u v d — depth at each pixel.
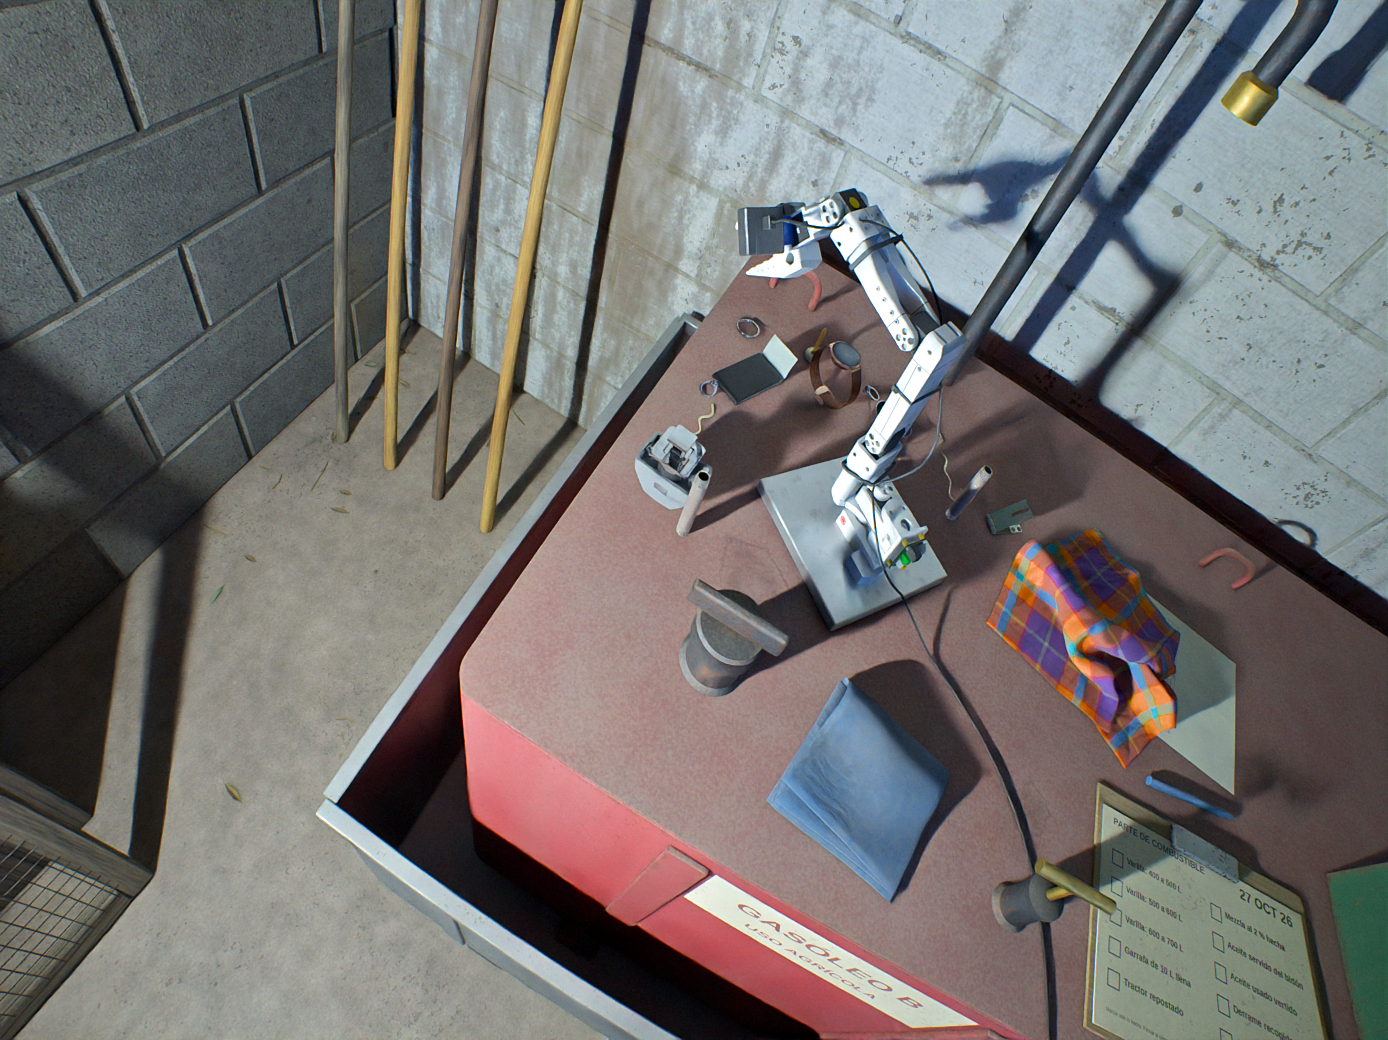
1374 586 1.205
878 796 0.651
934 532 0.885
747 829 0.616
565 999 0.957
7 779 0.957
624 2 1.178
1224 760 0.816
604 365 1.780
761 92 1.183
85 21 0.858
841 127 1.163
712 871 0.618
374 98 1.444
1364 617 1.256
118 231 1.031
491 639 0.645
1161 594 0.954
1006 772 0.721
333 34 1.252
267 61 1.145
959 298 1.262
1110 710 0.800
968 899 0.632
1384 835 0.825
